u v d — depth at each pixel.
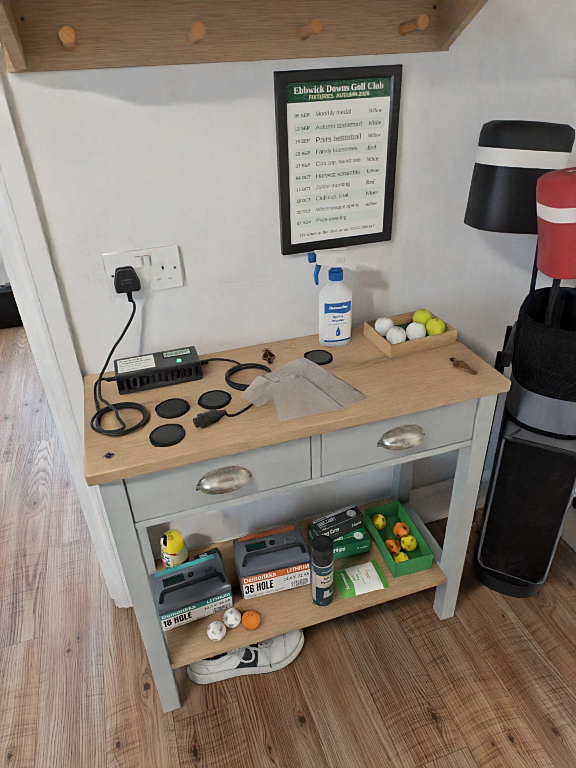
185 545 1.390
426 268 1.300
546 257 0.979
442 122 1.134
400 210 1.204
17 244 0.988
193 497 0.996
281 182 1.078
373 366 1.140
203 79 0.962
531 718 1.255
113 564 1.440
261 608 1.327
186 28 0.902
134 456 0.918
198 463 0.961
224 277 1.155
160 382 1.089
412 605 1.512
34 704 1.320
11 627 1.497
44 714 1.299
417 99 1.094
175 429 0.971
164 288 1.118
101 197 1.005
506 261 1.362
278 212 1.122
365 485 1.609
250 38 0.937
